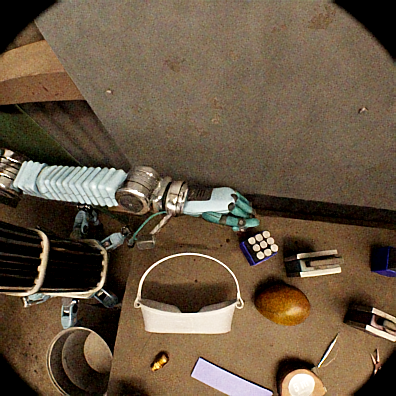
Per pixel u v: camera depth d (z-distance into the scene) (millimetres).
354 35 173
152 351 398
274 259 437
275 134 344
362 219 995
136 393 371
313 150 366
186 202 351
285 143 362
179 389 372
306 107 279
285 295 351
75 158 791
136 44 226
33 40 340
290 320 338
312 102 269
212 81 265
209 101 298
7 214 1497
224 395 363
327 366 362
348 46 187
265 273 430
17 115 535
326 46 194
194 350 394
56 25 203
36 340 1191
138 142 425
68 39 222
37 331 1210
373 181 425
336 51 196
